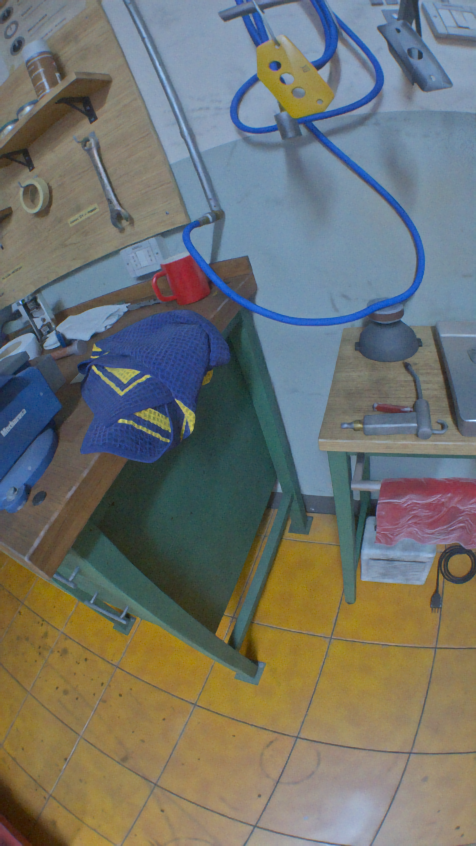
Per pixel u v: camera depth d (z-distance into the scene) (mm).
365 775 510
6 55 351
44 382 403
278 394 947
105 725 802
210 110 476
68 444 401
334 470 563
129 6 261
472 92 259
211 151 547
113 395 435
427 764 463
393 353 574
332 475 573
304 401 930
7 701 888
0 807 446
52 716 836
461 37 165
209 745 707
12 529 310
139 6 275
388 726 608
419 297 613
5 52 341
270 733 702
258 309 562
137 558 513
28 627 1185
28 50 288
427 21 175
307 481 1158
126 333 532
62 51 356
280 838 404
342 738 628
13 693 920
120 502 484
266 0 152
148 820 497
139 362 454
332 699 734
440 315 617
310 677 810
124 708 850
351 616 919
